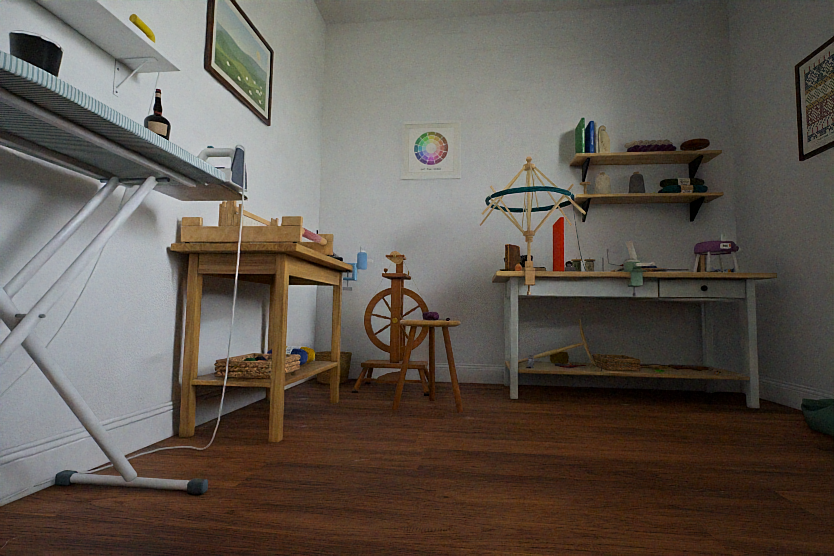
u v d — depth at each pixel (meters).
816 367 2.319
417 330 3.232
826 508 1.165
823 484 1.334
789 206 2.527
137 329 1.558
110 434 1.427
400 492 1.221
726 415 2.248
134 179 1.215
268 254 1.724
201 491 1.178
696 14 3.177
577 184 3.182
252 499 1.160
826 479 1.376
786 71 2.561
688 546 0.960
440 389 2.863
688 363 3.006
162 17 1.669
